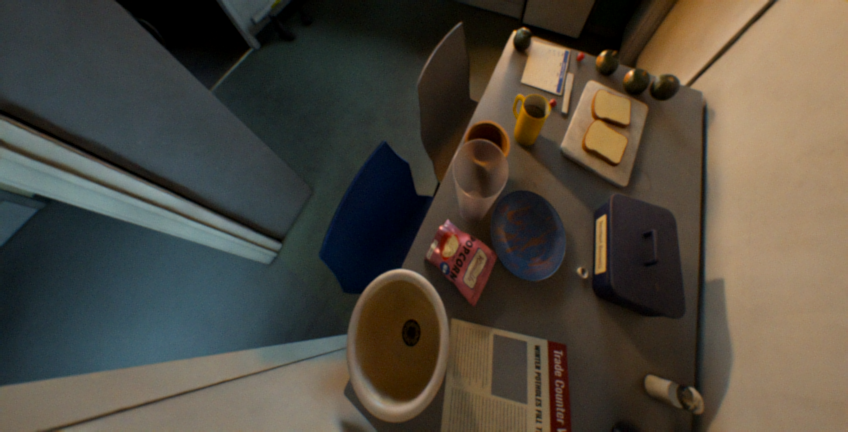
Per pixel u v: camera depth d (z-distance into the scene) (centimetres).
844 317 27.2
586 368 42.6
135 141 71.3
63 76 55.7
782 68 45.3
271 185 123.0
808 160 36.2
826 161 33.9
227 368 37.3
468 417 41.6
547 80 70.8
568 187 57.0
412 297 49.0
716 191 50.7
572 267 49.8
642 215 45.0
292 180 134.8
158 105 73.4
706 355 41.0
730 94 55.9
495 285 50.3
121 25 61.3
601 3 165.3
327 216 145.5
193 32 264.5
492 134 57.5
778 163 40.4
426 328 47.0
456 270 48.6
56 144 56.9
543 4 172.8
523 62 75.6
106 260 152.9
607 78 69.1
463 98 99.1
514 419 40.7
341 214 55.4
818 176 34.3
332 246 53.8
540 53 75.8
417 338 46.3
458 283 47.7
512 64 75.8
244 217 114.8
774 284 35.1
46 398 20.1
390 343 46.6
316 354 60.9
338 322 120.3
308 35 229.0
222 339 123.5
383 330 46.6
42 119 54.9
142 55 66.6
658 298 39.2
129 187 72.0
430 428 42.0
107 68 61.6
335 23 231.4
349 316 120.9
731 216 45.5
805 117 38.6
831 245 30.4
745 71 53.8
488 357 44.8
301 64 211.3
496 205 55.1
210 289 135.6
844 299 27.7
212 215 98.4
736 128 51.1
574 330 45.2
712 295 43.8
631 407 39.6
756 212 41.2
